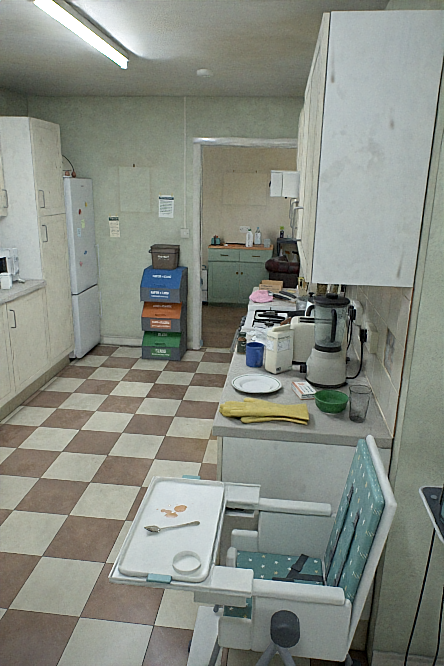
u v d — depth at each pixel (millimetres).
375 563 1202
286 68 3406
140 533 1396
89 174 4904
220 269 6911
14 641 1913
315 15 2323
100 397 4070
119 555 1309
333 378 1999
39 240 3974
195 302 5136
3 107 4380
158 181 4848
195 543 1361
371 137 1388
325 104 1378
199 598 1254
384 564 1696
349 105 1372
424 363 1481
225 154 6906
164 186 4855
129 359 4946
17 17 2441
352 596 1255
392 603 1737
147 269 4853
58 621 2003
